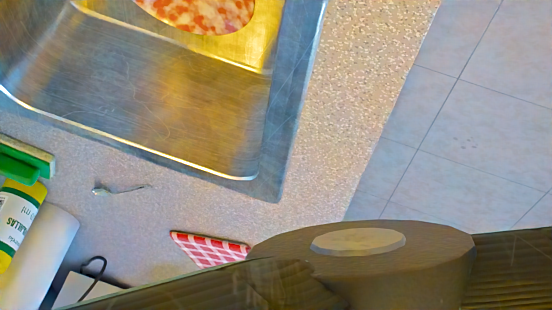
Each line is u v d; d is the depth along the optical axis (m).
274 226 1.176
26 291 1.376
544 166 2.471
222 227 1.253
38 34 1.101
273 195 1.068
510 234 0.072
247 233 1.239
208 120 1.101
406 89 2.352
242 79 1.129
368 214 3.202
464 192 2.781
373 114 0.815
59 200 1.404
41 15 1.095
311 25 0.712
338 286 0.062
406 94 2.375
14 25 1.035
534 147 2.398
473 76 2.194
